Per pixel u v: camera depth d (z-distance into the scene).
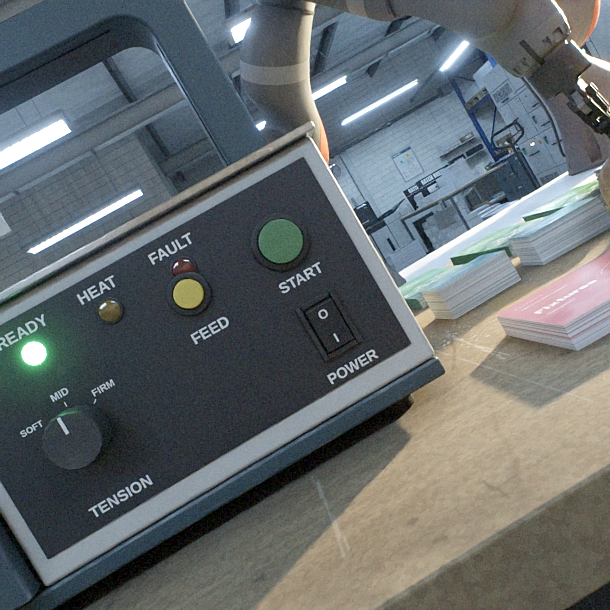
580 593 0.228
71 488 0.378
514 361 0.394
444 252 1.402
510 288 0.601
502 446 0.290
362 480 0.343
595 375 0.310
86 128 6.720
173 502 0.385
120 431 0.380
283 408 0.388
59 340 0.377
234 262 0.385
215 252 0.384
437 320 0.643
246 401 0.386
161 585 0.359
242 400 0.386
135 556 0.383
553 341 0.379
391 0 0.880
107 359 0.379
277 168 0.389
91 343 0.379
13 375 0.375
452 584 0.225
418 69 11.921
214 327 0.384
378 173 11.870
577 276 0.438
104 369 0.379
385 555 0.254
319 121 1.218
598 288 0.384
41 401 0.376
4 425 0.375
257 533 0.353
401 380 0.396
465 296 0.605
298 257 0.386
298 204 0.388
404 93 11.902
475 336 0.502
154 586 0.363
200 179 11.596
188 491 0.385
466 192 11.100
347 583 0.250
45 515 0.377
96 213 6.669
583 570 0.229
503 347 0.434
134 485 0.381
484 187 12.037
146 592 0.361
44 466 0.377
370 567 0.252
